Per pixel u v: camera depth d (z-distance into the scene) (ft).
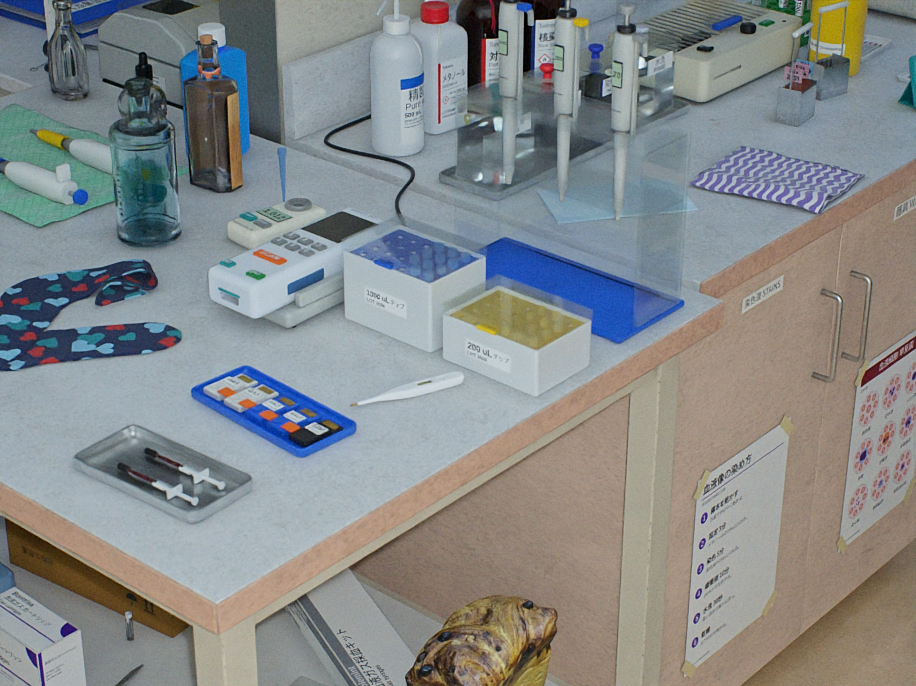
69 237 7.331
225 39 7.807
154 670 7.947
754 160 7.971
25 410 6.156
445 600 8.647
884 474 9.078
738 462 7.876
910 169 8.037
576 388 6.304
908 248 8.504
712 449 7.675
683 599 7.890
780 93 8.359
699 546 7.842
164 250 7.231
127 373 6.376
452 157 8.058
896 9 9.658
